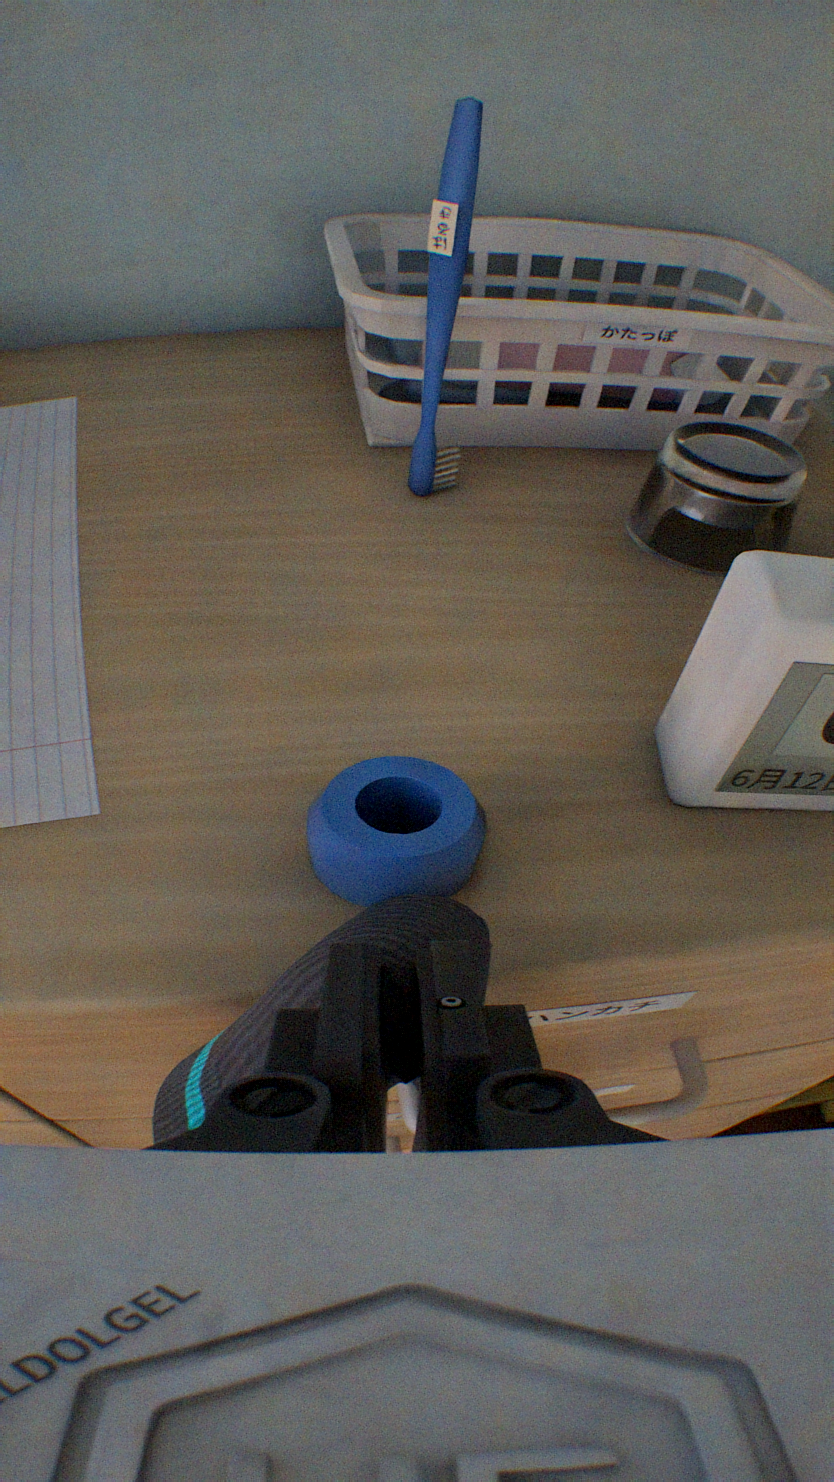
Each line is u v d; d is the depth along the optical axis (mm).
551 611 342
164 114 356
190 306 476
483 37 334
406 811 261
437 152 402
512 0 311
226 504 373
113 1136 417
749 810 290
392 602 339
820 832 286
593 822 283
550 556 363
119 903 253
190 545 354
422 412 347
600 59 350
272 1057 122
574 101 376
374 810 258
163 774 283
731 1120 646
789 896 270
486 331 349
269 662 315
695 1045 366
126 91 338
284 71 343
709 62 351
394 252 436
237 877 262
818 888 273
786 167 418
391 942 164
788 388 389
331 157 398
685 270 460
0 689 300
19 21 281
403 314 338
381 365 368
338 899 260
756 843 282
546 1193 66
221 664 313
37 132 350
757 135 398
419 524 371
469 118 229
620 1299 53
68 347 473
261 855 267
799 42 334
